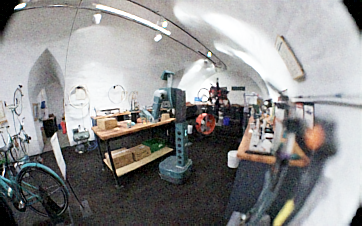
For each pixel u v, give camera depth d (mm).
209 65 5671
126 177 1644
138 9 1488
